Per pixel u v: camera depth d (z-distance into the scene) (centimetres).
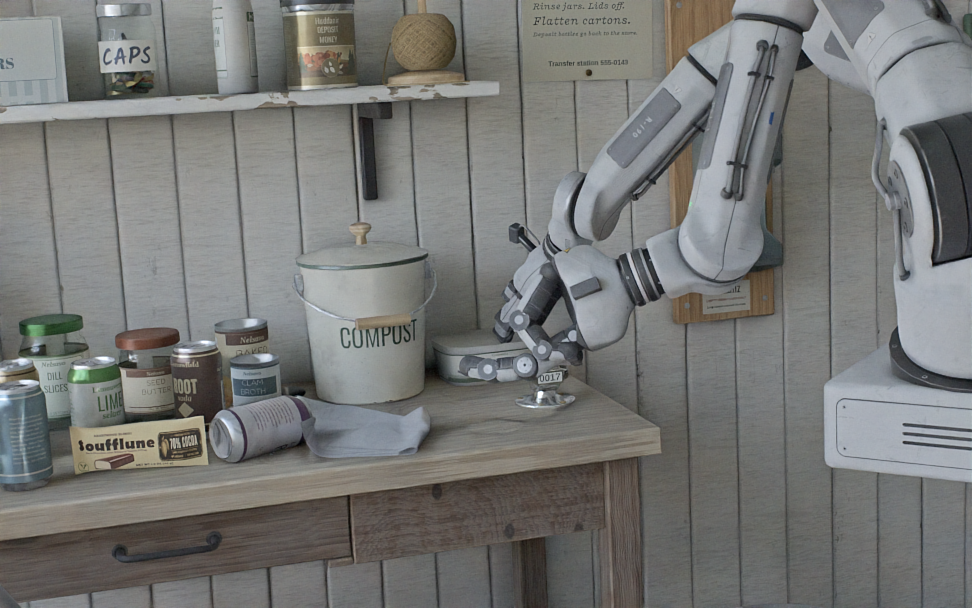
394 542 178.3
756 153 148.4
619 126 227.6
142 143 207.3
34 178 203.8
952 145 116.6
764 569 247.0
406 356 202.6
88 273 207.9
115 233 208.1
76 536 167.1
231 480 167.9
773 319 240.4
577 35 223.1
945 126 118.3
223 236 212.5
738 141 147.5
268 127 212.1
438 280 222.9
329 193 216.1
